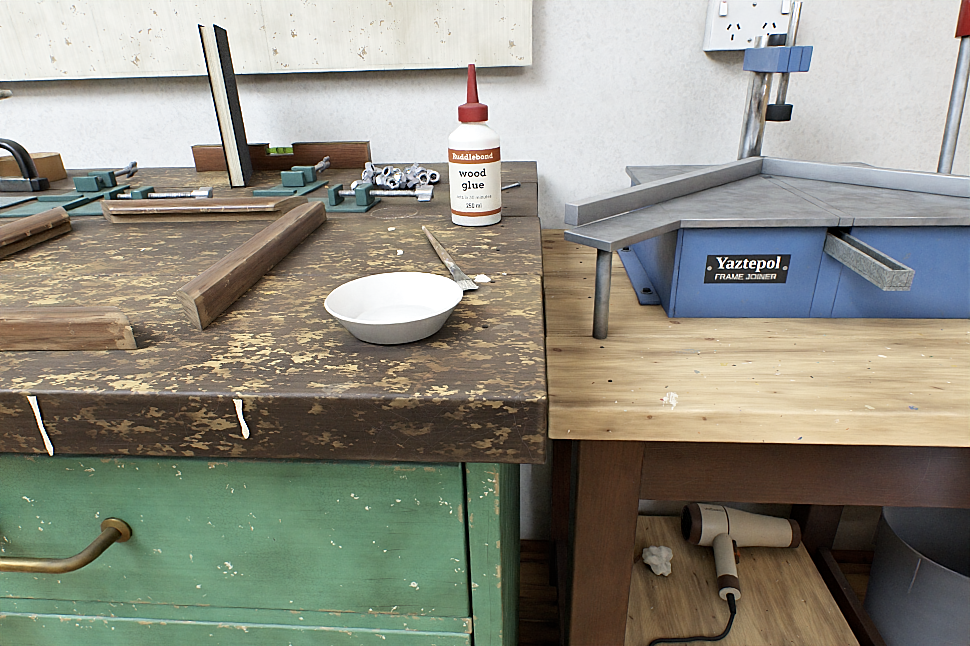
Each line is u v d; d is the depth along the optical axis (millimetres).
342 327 396
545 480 1323
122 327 366
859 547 1337
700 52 947
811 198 699
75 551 426
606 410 517
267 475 384
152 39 964
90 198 800
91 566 432
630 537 612
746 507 1313
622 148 1017
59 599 450
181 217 680
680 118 990
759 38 823
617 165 1029
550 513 1249
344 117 1029
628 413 516
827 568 1154
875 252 577
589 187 1048
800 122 979
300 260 534
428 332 370
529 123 1011
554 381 562
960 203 657
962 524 1147
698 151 1010
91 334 369
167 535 413
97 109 1053
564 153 1027
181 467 386
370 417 320
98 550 394
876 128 974
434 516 388
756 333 645
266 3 930
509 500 567
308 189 815
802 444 562
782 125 983
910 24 910
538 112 1003
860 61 936
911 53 926
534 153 1031
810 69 946
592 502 596
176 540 414
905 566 1043
